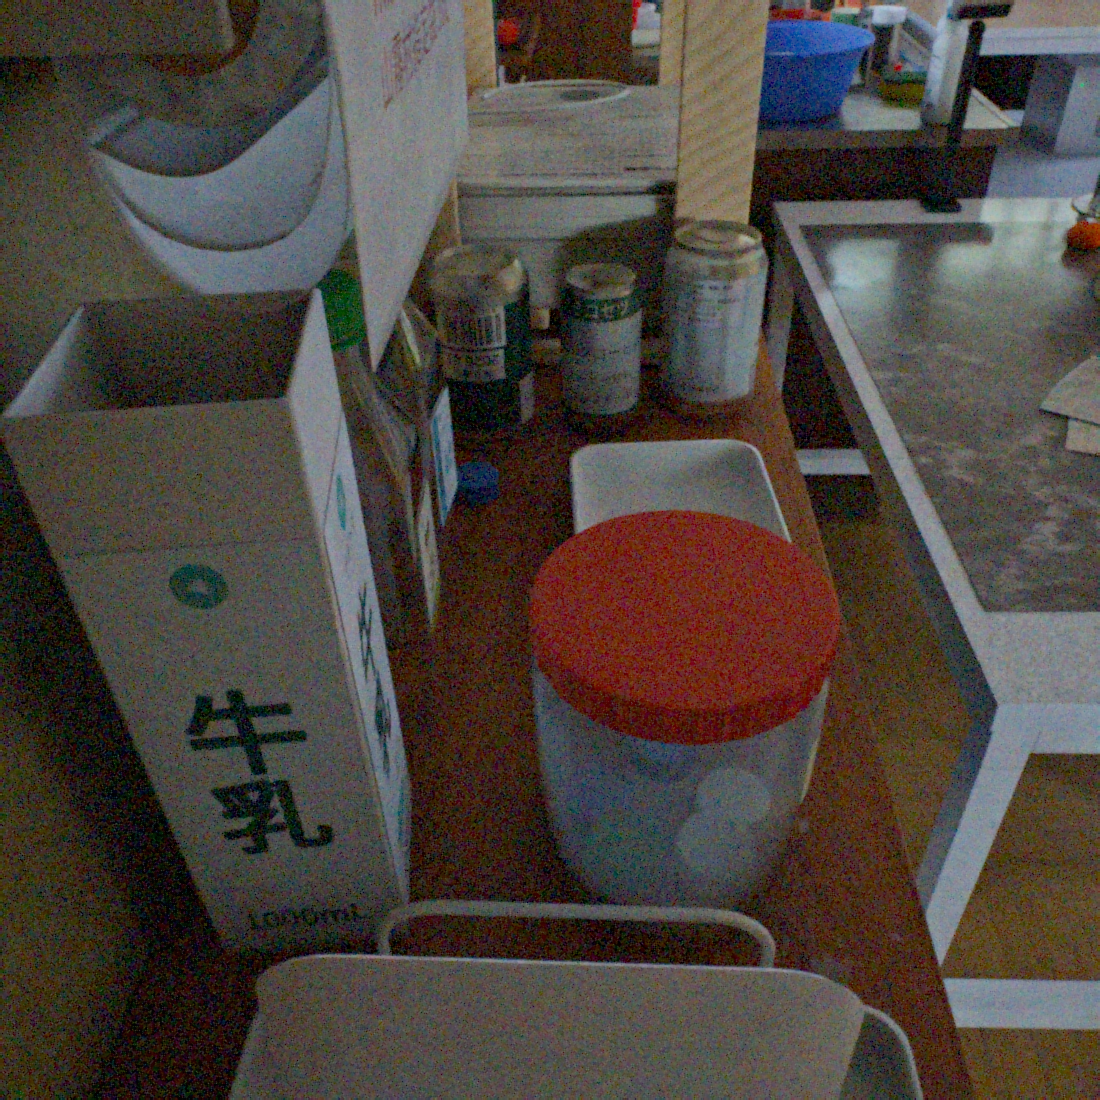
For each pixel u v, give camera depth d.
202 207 0.309
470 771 0.463
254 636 0.289
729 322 0.657
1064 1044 1.298
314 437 0.270
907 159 1.758
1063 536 0.964
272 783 0.330
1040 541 0.959
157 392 0.315
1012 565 0.931
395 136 0.333
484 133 0.812
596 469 0.635
